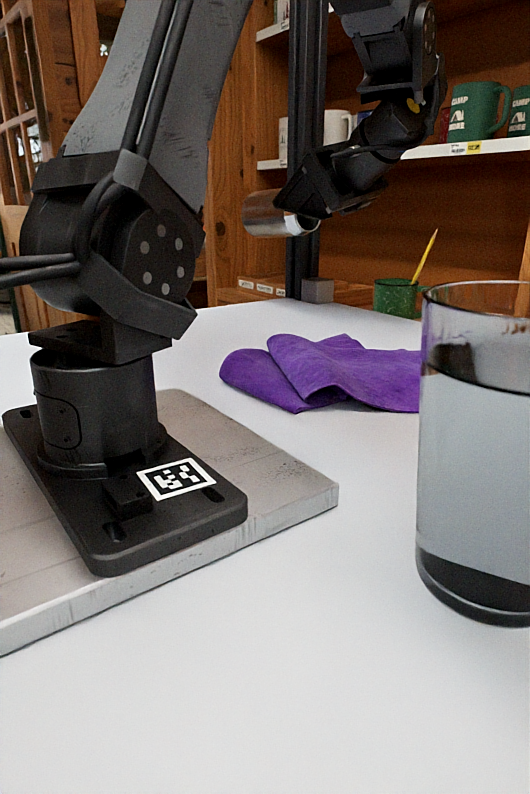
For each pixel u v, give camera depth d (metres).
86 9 2.353
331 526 0.260
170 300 0.253
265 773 0.148
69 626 0.199
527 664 0.183
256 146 1.317
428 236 1.228
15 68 1.790
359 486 0.296
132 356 0.239
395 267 1.328
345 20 0.459
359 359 0.474
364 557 0.238
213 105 0.270
